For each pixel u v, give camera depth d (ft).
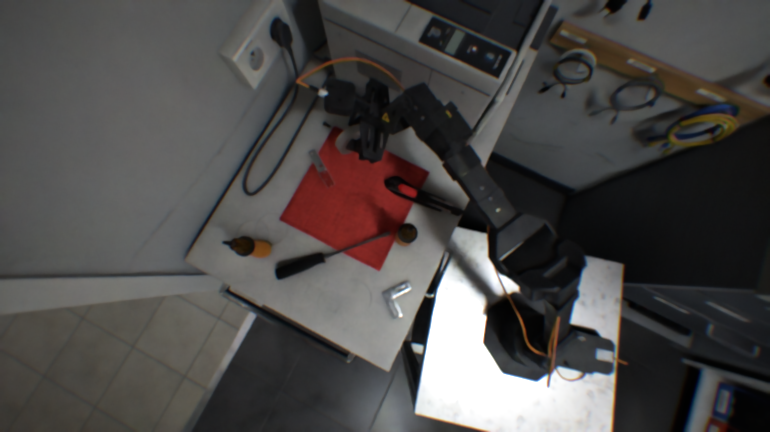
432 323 2.397
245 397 4.421
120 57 1.184
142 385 4.438
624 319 4.681
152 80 1.342
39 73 0.988
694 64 2.367
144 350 4.530
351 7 1.526
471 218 4.961
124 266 1.678
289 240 2.041
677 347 4.547
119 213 1.497
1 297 1.156
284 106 2.229
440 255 2.031
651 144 2.967
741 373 4.163
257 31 1.614
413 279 1.999
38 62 0.973
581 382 2.325
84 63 1.086
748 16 1.962
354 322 1.944
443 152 1.419
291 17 2.006
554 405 2.293
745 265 2.108
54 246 1.283
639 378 4.521
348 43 1.739
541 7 1.685
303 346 4.562
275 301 1.964
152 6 1.205
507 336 2.237
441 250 2.038
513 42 1.625
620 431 4.383
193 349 4.539
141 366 4.487
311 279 1.993
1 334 4.553
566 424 2.269
